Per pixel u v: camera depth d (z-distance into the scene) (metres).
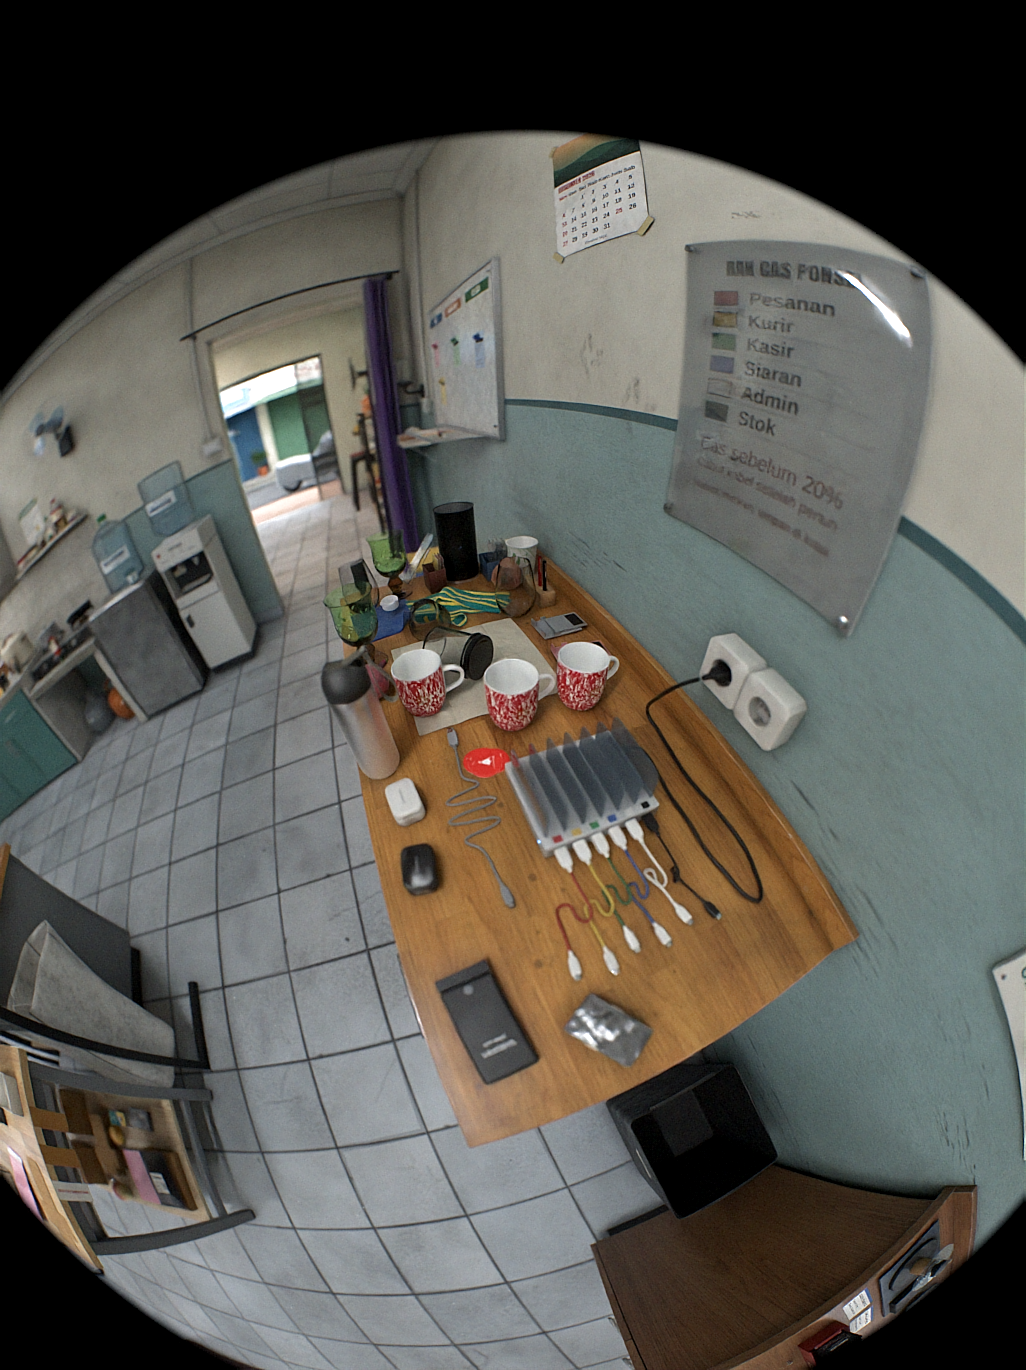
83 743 1.732
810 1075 0.503
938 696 0.238
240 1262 0.370
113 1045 0.525
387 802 0.593
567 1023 0.411
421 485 2.091
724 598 0.484
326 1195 0.667
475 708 0.697
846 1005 0.422
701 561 0.494
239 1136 0.735
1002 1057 0.129
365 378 3.162
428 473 1.929
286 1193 0.641
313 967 1.121
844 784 0.389
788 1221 0.328
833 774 0.403
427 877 0.492
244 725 1.769
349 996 1.074
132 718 1.903
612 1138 0.823
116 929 0.964
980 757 0.203
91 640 1.312
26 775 1.398
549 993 0.435
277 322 1.866
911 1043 0.288
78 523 1.013
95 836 1.370
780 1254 0.240
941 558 0.180
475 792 0.600
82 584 1.314
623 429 0.491
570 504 0.752
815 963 0.425
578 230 0.195
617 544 0.666
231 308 0.575
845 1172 0.353
